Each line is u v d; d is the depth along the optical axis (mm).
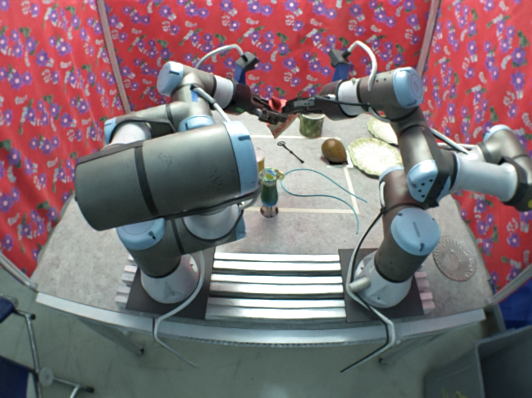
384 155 935
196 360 1141
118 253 666
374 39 919
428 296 529
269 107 595
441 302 552
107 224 229
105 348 1135
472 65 649
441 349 1100
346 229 723
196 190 240
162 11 864
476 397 572
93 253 661
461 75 712
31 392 860
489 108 591
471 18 598
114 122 394
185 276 525
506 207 543
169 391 1018
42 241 660
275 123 596
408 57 940
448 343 1116
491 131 412
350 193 811
